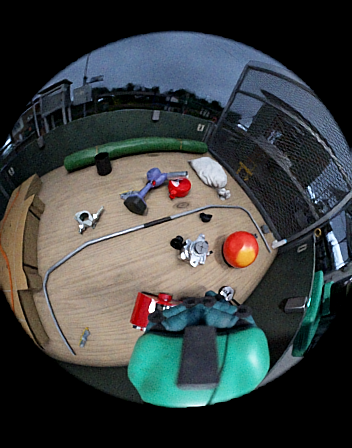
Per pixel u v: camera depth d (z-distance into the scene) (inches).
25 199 7.38
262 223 25.23
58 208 13.27
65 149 15.31
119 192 18.56
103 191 17.78
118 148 20.59
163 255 15.23
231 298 12.93
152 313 2.74
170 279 13.75
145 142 23.39
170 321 2.32
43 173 14.39
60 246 10.81
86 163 18.15
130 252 14.20
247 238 13.30
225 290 13.22
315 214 11.44
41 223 10.52
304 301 3.63
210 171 24.29
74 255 11.23
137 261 13.87
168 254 15.48
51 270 8.13
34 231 8.45
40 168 12.51
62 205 13.83
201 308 2.76
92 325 7.17
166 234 16.96
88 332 6.10
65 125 10.25
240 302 13.60
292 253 15.12
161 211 18.79
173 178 18.89
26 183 8.00
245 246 12.78
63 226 12.38
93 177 18.77
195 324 2.31
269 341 3.23
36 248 8.16
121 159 23.55
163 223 17.76
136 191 19.15
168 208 19.46
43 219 11.01
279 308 6.59
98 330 7.08
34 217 8.88
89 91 18.78
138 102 195.03
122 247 14.21
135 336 8.31
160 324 2.23
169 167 25.77
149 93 57.59
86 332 5.97
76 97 16.63
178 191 19.63
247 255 12.38
